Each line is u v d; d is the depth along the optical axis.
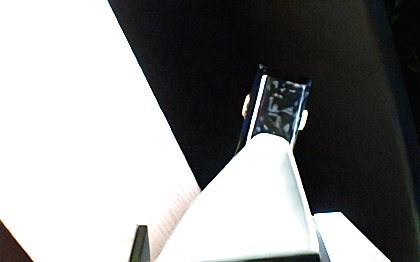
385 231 1.300
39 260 0.334
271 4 1.134
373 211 1.292
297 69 1.201
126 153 0.446
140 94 0.439
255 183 0.122
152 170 0.462
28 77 0.390
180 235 0.115
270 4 1.137
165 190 0.474
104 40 0.413
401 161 1.100
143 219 0.470
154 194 0.469
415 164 1.111
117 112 0.433
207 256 0.115
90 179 0.436
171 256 0.114
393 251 1.323
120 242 0.126
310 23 1.073
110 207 0.451
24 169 0.406
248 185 0.121
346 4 0.961
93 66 0.414
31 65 0.389
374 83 1.028
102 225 0.451
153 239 0.480
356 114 1.129
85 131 0.424
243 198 0.120
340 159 1.276
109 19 0.410
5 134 0.392
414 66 1.018
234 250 0.116
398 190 1.164
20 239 0.324
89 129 0.425
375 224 1.318
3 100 0.385
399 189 1.159
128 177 0.453
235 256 0.116
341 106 1.154
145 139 0.452
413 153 1.098
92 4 0.401
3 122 0.389
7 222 0.318
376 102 1.055
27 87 0.392
